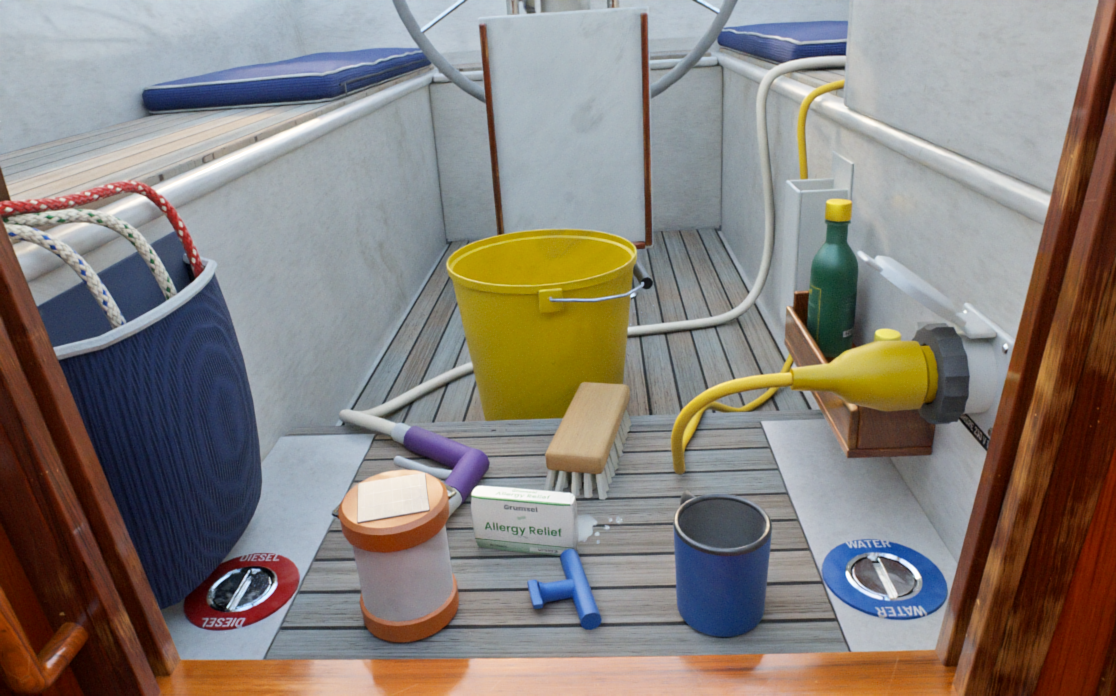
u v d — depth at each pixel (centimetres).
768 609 69.5
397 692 60.2
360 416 103.2
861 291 98.8
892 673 58.8
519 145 155.6
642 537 80.2
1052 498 49.3
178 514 67.6
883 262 62.5
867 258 62.1
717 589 64.5
